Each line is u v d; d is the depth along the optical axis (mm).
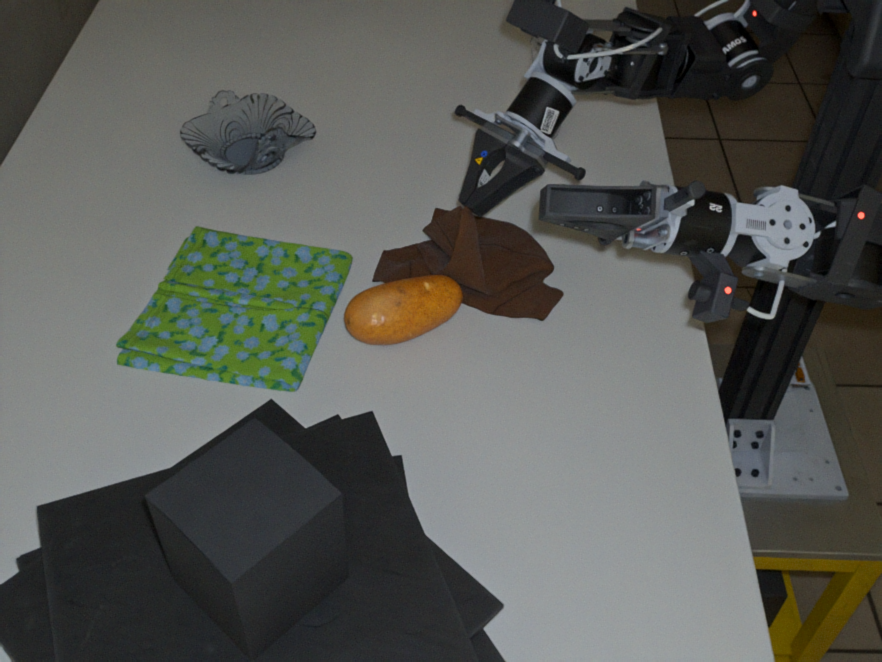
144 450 917
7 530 854
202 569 674
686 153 2615
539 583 828
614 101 1354
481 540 857
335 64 1407
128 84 1359
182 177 1213
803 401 1380
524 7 938
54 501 815
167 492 682
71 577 765
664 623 805
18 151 1244
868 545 1228
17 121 1881
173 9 1510
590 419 955
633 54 1018
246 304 1046
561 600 817
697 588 828
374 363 1001
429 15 1514
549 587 826
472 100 1349
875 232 786
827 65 2949
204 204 1176
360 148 1264
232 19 1492
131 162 1232
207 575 672
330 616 748
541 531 864
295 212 1169
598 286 1089
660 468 915
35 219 1150
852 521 1253
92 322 1033
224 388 973
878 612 1678
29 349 1004
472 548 851
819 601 1368
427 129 1297
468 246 1023
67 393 964
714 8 3186
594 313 1059
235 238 1117
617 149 1274
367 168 1234
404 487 834
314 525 680
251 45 1439
